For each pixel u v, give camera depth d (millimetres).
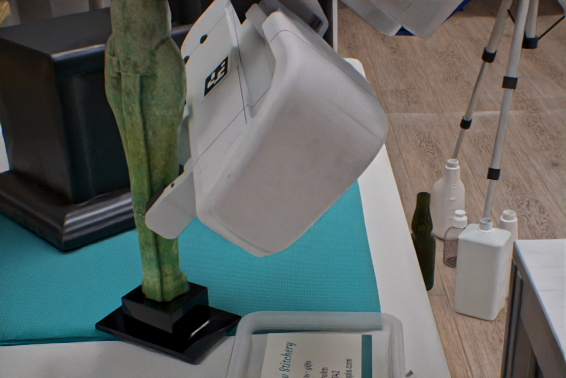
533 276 727
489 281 1808
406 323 484
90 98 552
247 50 410
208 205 342
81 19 601
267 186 339
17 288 516
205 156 372
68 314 490
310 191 344
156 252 449
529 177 2499
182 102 413
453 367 1709
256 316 456
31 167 594
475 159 2617
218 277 525
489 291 1818
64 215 557
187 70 461
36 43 547
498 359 1731
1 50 566
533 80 3274
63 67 528
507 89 2029
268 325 480
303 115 331
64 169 559
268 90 363
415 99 3097
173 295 464
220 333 467
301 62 332
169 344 459
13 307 497
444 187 2111
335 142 339
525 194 2399
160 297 460
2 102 591
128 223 577
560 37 3793
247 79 390
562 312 679
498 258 1778
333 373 416
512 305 798
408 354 458
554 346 653
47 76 533
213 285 517
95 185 575
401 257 550
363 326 454
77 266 539
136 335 466
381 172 666
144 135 417
